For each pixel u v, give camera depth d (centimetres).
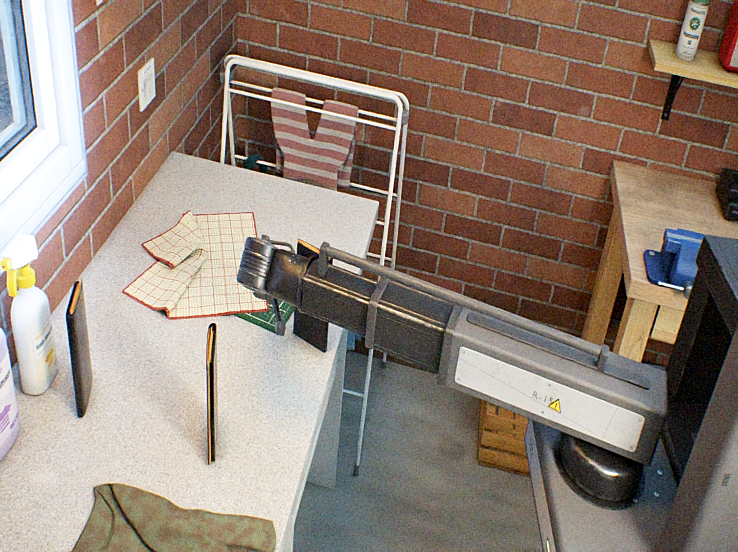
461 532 256.2
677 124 247.8
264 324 170.4
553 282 281.6
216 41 243.8
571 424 123.1
